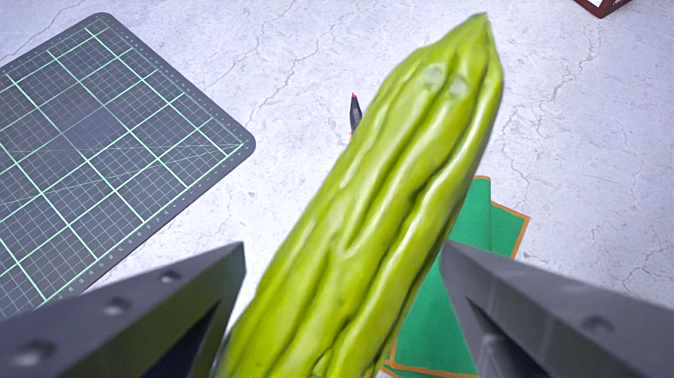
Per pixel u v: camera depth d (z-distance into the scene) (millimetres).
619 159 445
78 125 473
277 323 96
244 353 100
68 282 393
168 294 75
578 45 519
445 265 115
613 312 66
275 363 96
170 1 566
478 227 404
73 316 65
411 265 98
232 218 422
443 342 362
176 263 93
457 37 107
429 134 96
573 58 510
